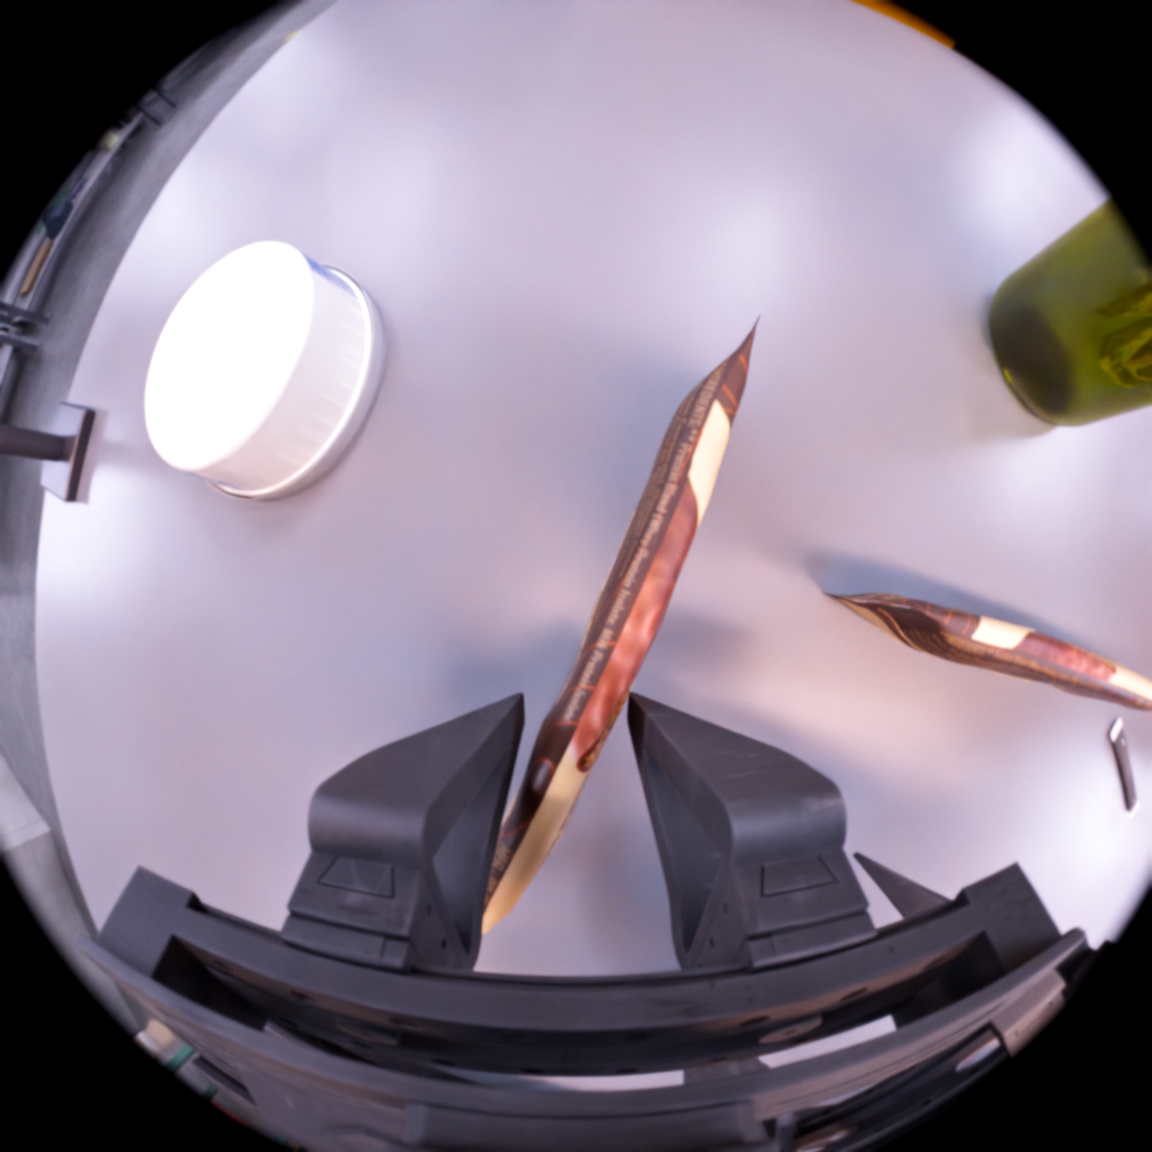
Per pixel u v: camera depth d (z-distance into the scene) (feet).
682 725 0.350
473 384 0.566
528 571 0.566
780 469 0.541
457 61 0.556
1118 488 0.483
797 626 0.543
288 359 0.422
